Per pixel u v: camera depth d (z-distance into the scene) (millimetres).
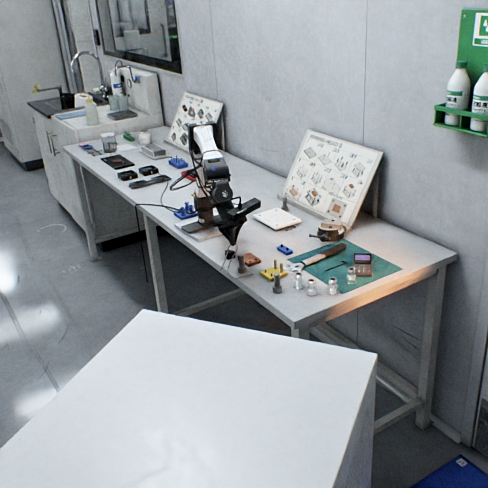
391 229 2171
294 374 1242
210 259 2047
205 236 2184
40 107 4242
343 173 2264
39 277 3680
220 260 2027
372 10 2004
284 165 2761
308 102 2461
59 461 1060
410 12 1867
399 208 2170
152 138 3564
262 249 2085
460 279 2010
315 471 1003
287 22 2429
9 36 5225
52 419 1162
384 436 2284
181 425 1124
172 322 1455
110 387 1241
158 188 2738
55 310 3302
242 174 2847
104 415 1163
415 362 2345
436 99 1877
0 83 5385
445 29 1772
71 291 3491
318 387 1200
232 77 2941
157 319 1472
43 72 5486
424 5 1813
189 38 3220
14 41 5261
